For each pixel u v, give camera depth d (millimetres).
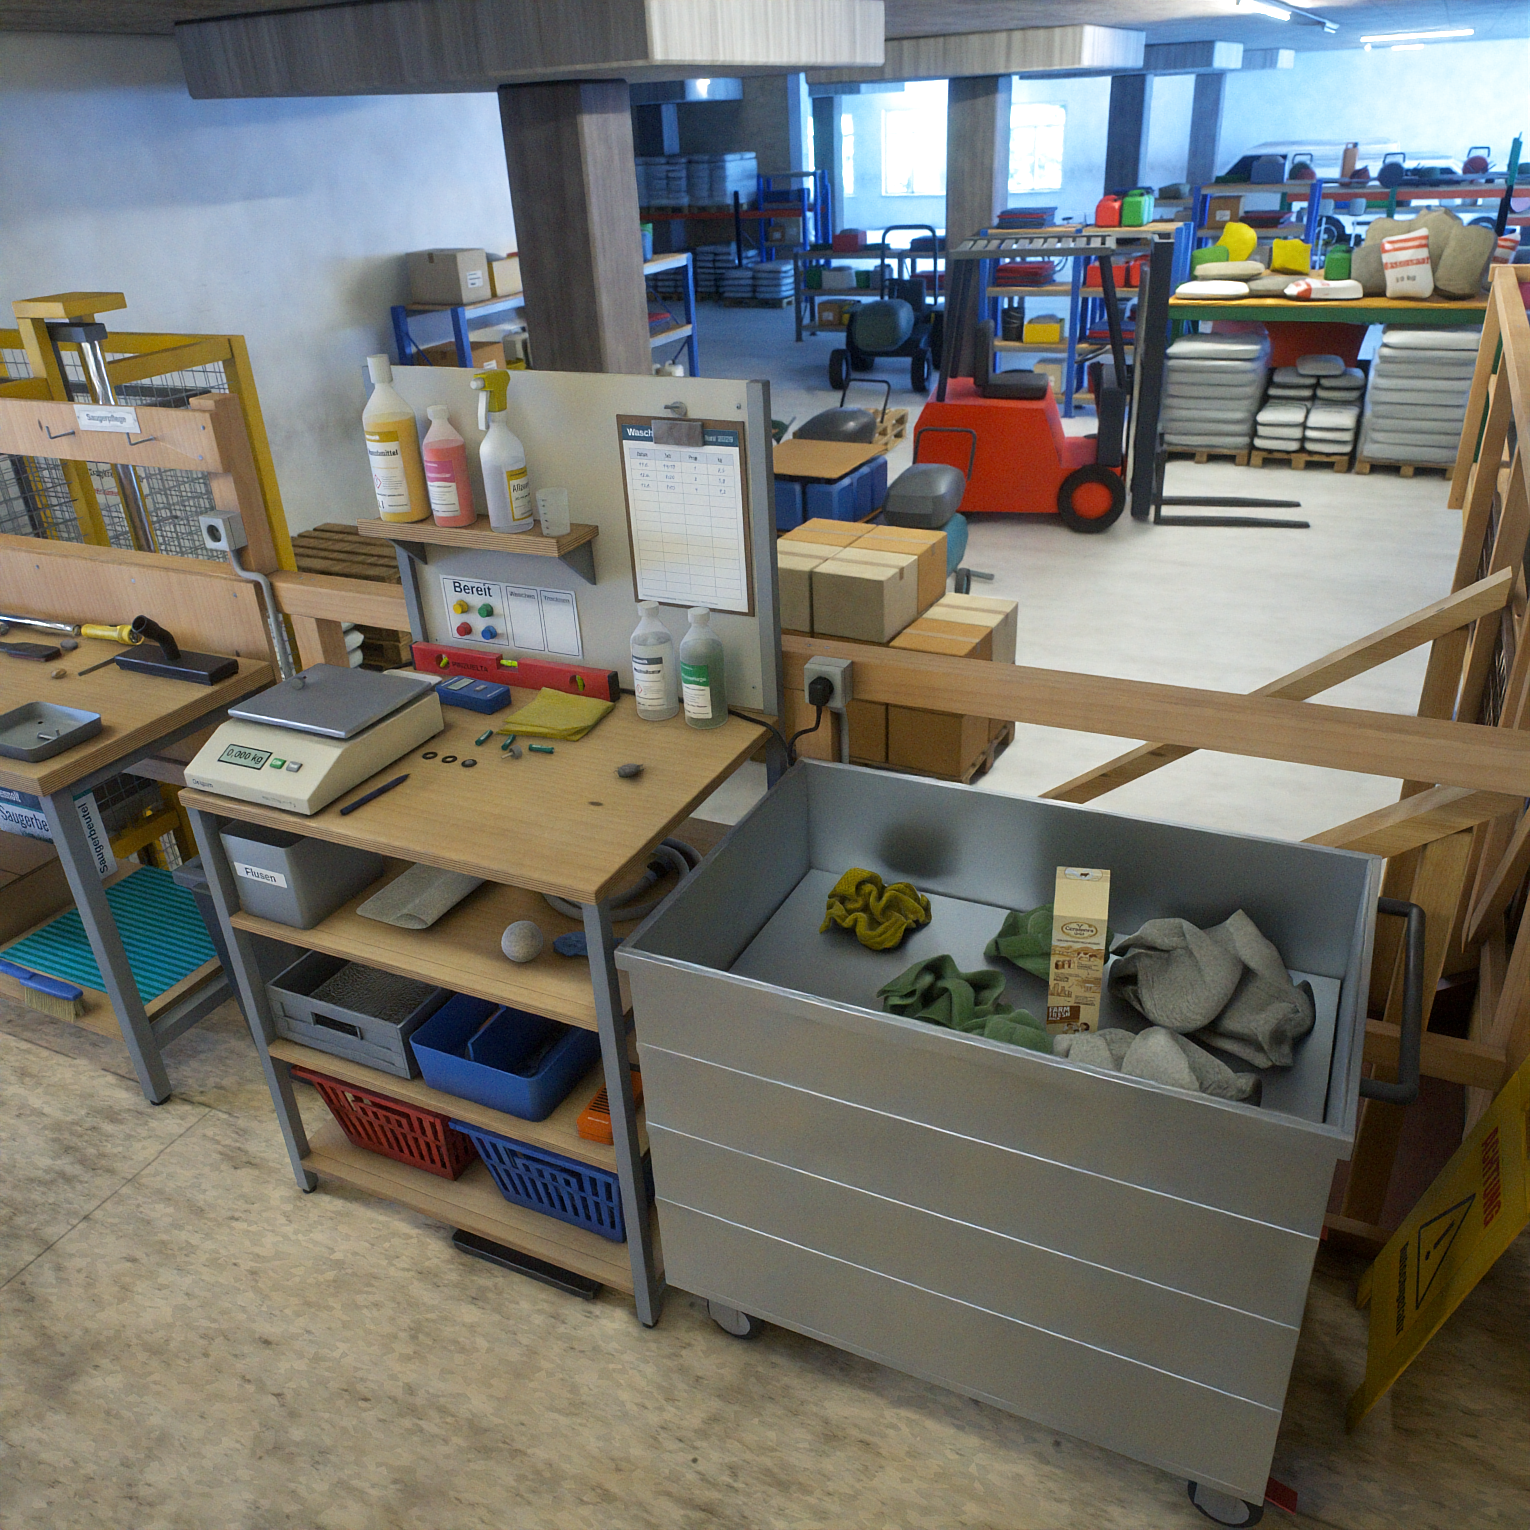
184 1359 2098
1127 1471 1846
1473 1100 2240
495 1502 1853
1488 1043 2188
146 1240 2330
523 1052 2162
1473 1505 1777
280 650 2712
